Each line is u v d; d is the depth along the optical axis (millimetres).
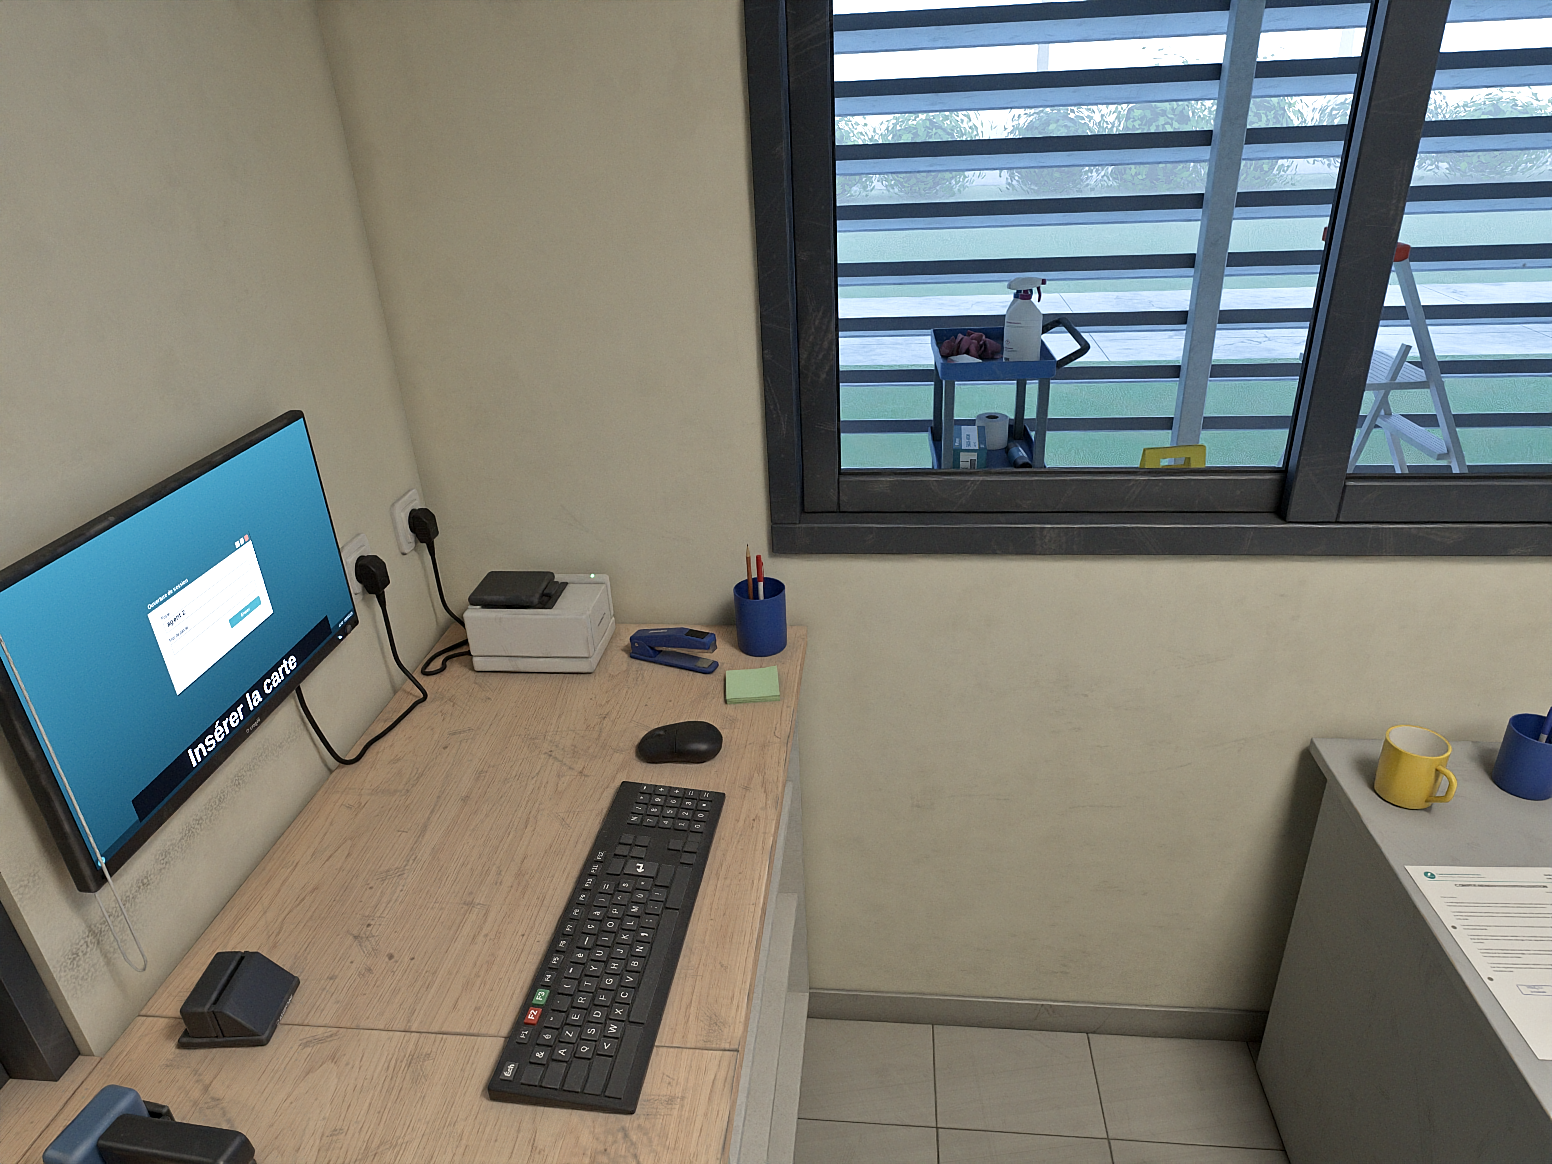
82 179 922
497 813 1230
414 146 1358
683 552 1595
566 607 1502
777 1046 1563
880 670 1656
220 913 1098
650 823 1174
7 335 844
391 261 1432
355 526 1395
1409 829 1407
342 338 1359
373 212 1404
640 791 1225
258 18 1175
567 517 1588
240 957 976
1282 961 1743
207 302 1091
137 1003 995
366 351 1421
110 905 960
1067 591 1558
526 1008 944
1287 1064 1719
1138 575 1533
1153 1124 1799
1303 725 1622
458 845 1181
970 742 1702
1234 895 1793
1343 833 1512
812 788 1781
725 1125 849
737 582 1609
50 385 888
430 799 1261
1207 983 1894
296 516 1182
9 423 847
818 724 1718
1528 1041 1098
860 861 1845
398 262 1432
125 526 918
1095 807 1737
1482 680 1554
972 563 1553
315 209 1293
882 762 1740
